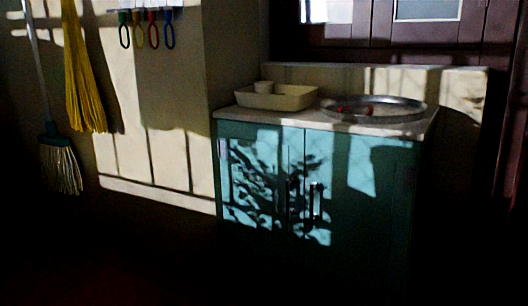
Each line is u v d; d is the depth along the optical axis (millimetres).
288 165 963
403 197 847
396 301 926
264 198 1028
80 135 1353
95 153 1341
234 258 1149
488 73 962
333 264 982
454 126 1034
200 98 1051
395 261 900
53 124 1325
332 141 890
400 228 871
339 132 878
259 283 1129
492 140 1094
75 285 1245
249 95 1028
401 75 1061
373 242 910
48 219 1621
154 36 1067
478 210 1166
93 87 1165
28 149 1541
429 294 1161
